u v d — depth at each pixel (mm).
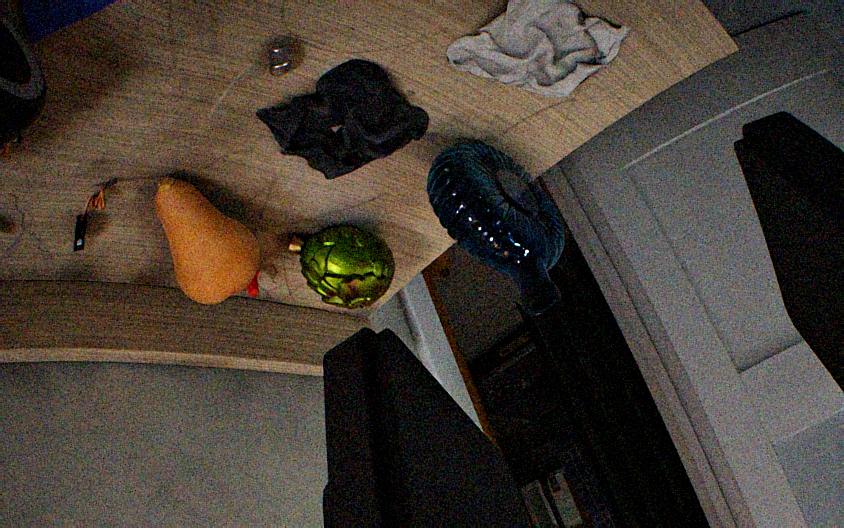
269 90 350
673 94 1500
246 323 555
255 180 432
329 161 426
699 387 1512
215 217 412
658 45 429
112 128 296
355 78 371
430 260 638
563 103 478
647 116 1539
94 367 433
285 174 442
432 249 621
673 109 1504
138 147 330
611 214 1599
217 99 332
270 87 347
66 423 399
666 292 1541
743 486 1470
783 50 1335
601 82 463
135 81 270
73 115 263
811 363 1387
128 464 435
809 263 62
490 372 2900
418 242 601
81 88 250
